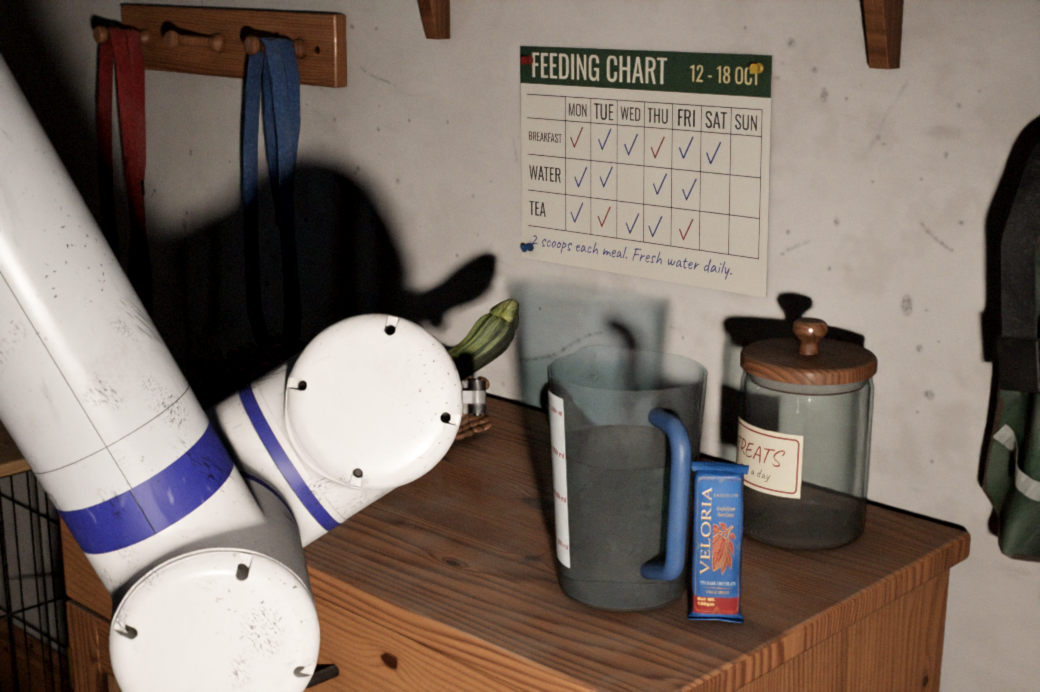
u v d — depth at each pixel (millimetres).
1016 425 1157
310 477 863
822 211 1292
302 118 1755
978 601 1254
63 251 693
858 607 1103
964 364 1225
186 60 1861
